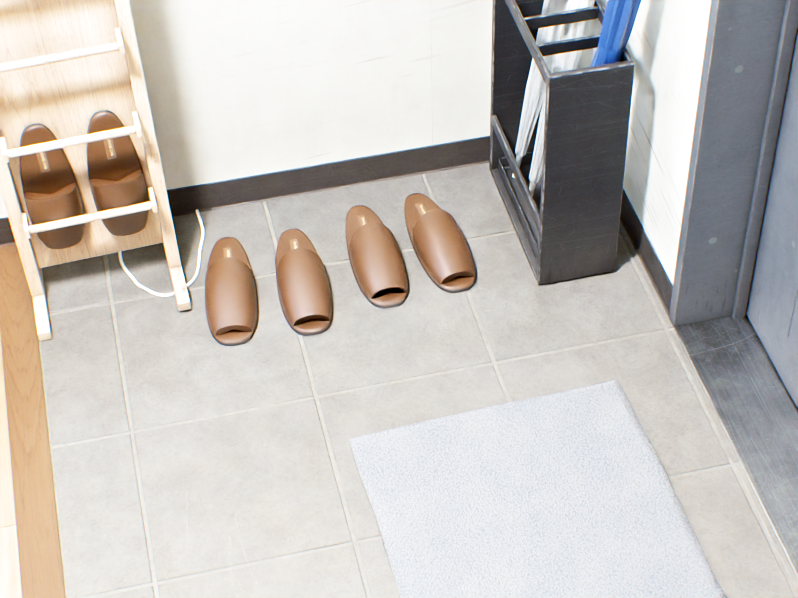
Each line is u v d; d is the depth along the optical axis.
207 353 2.694
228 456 2.537
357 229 2.823
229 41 2.708
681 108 2.500
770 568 2.368
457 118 2.942
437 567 2.371
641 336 2.703
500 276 2.811
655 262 2.764
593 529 2.418
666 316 2.735
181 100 2.769
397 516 2.438
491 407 2.588
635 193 2.812
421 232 2.827
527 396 2.614
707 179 2.490
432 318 2.742
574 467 2.502
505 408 2.586
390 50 2.800
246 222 2.921
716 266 2.634
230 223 2.920
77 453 2.547
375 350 2.692
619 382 2.631
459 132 2.966
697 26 2.368
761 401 2.591
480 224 2.906
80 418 2.598
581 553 2.388
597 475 2.489
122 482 2.504
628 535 2.408
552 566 2.372
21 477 2.513
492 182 2.986
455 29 2.802
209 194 2.925
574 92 2.503
